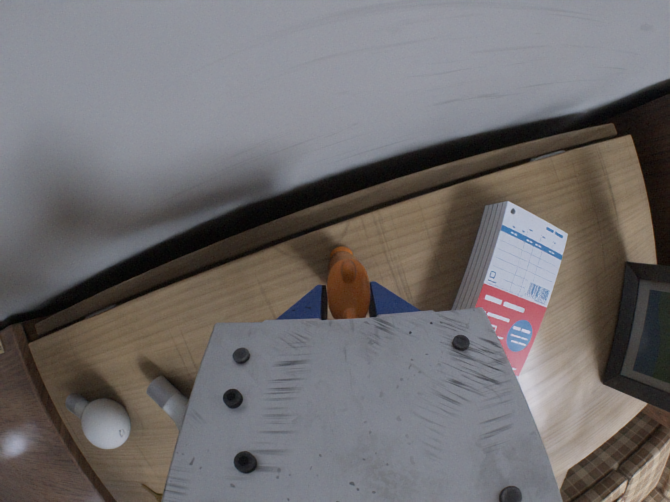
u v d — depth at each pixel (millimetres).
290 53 79
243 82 86
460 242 235
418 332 95
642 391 185
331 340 95
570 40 93
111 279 386
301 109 124
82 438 250
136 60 53
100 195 116
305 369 86
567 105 233
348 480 57
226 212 281
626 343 222
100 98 59
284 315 134
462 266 237
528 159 257
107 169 98
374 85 120
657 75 141
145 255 323
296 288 237
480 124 247
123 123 76
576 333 242
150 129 88
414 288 238
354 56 91
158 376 242
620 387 216
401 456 61
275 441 67
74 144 70
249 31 62
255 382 83
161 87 69
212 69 73
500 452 57
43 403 248
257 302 238
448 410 70
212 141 122
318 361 88
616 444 884
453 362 83
